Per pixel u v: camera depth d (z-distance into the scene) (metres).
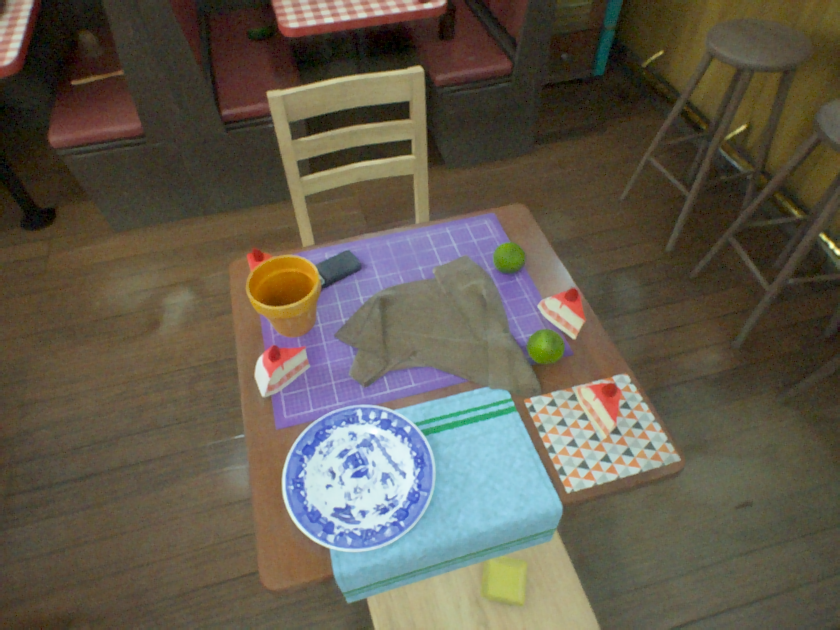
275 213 2.572
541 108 3.069
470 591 1.140
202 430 1.888
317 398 1.084
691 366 2.007
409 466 0.976
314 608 1.542
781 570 1.582
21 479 1.795
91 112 2.266
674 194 2.596
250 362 1.143
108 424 1.910
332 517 0.924
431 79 2.506
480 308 1.209
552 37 2.963
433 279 1.270
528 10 2.264
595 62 3.116
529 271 1.286
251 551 1.640
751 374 1.982
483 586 1.130
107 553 1.646
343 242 1.358
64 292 2.291
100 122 2.220
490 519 0.930
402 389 1.093
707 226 2.458
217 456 1.828
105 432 1.891
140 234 2.500
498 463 0.992
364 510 0.937
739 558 1.603
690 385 1.958
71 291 2.294
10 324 2.192
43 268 2.379
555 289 1.250
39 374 2.043
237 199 2.554
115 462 1.823
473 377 1.104
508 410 1.057
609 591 1.554
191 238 2.478
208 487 1.763
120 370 2.047
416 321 1.195
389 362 1.124
